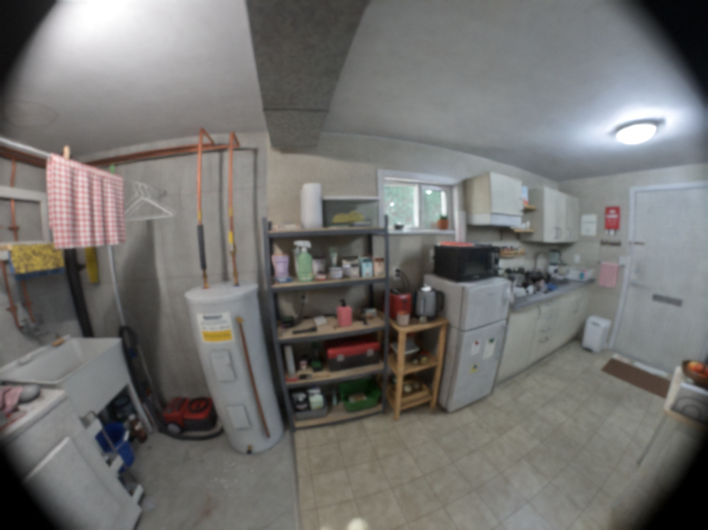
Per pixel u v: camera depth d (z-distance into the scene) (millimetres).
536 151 1540
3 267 534
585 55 467
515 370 1694
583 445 879
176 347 1409
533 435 1103
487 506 736
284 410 1646
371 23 546
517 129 1228
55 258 688
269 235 1198
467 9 440
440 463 1078
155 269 1301
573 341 2172
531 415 1285
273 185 1472
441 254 1624
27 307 671
